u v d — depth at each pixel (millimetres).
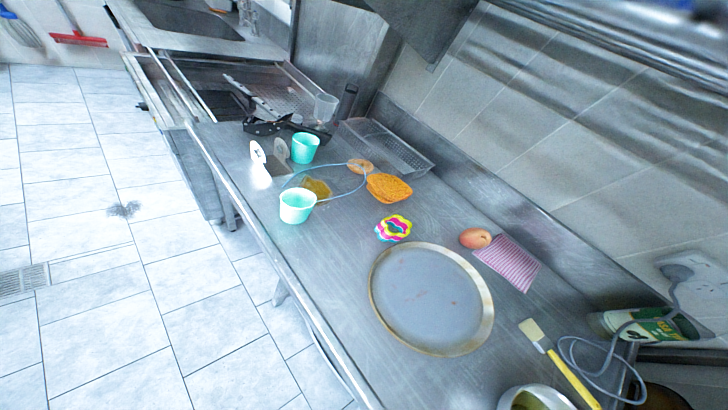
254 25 1345
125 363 901
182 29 1449
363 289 509
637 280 590
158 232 1267
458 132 807
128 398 844
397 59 872
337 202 663
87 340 913
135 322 990
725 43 154
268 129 734
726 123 427
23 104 1580
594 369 539
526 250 761
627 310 566
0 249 1025
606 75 511
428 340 474
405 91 899
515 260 706
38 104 1616
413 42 658
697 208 489
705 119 441
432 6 587
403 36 625
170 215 1351
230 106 1295
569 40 531
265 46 1328
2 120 1453
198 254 1249
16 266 1002
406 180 815
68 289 1000
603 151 560
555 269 723
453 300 553
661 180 510
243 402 921
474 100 729
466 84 728
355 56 917
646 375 672
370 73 873
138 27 1038
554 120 605
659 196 522
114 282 1062
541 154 654
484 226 784
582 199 625
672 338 493
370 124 953
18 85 1678
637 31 180
